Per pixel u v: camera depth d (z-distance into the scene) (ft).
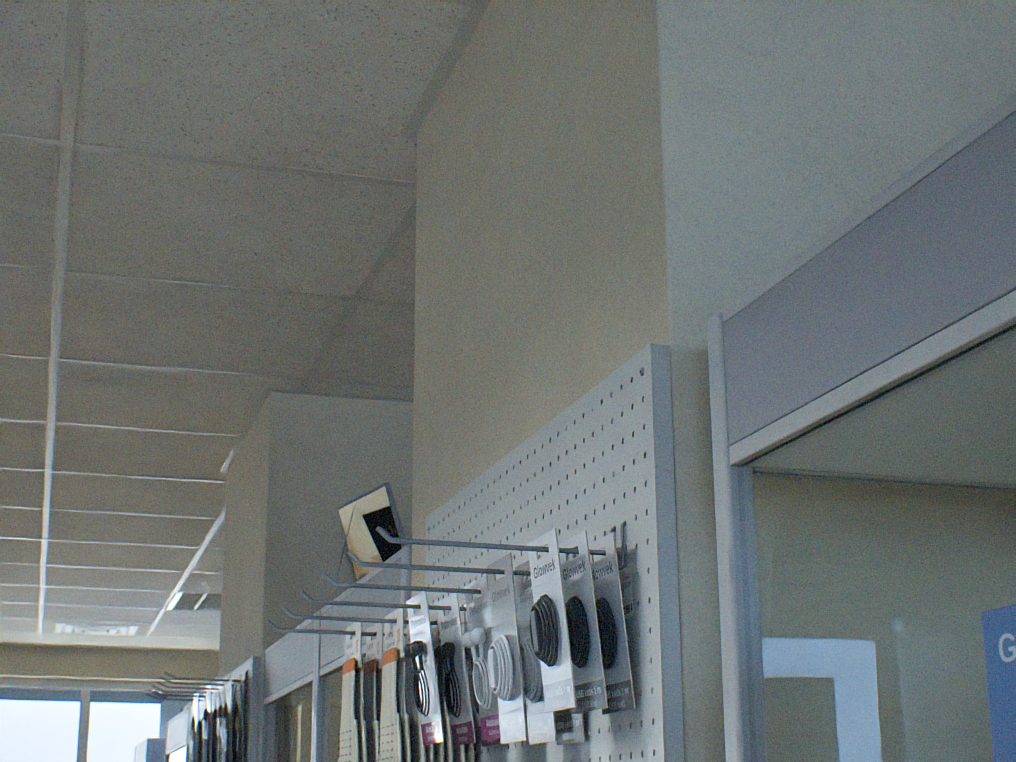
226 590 14.236
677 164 4.424
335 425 12.355
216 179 8.263
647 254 4.475
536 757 4.896
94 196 8.469
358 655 5.952
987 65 4.899
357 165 8.105
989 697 3.111
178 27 6.679
